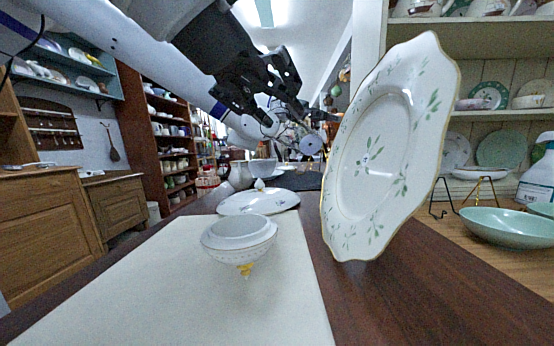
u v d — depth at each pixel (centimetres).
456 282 17.4
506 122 93.1
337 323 13.8
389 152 17.0
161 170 215.5
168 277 19.0
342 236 19.2
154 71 38.5
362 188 20.7
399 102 17.2
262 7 241.9
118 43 35.2
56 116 146.6
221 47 19.4
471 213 44.9
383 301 15.6
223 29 18.7
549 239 31.0
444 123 9.4
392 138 17.1
